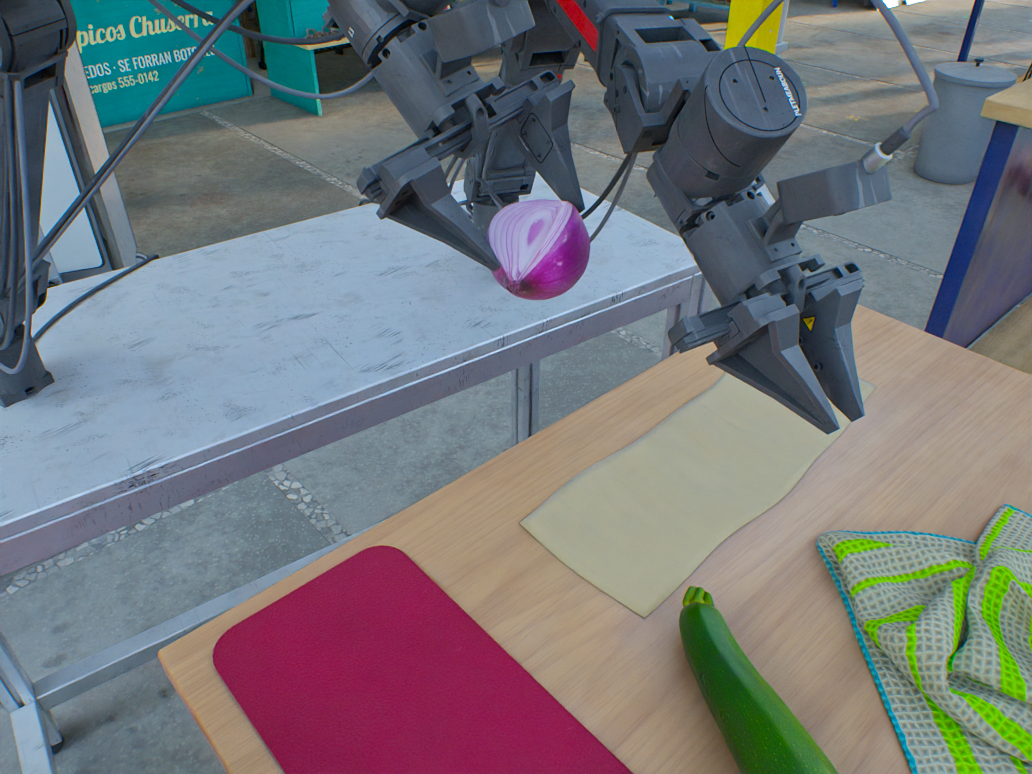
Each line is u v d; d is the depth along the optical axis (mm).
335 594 617
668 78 509
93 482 675
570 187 543
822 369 502
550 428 788
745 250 480
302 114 4010
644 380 854
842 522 682
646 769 505
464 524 682
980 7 3159
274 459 767
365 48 503
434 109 498
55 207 1947
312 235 1072
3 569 657
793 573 636
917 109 4069
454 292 942
